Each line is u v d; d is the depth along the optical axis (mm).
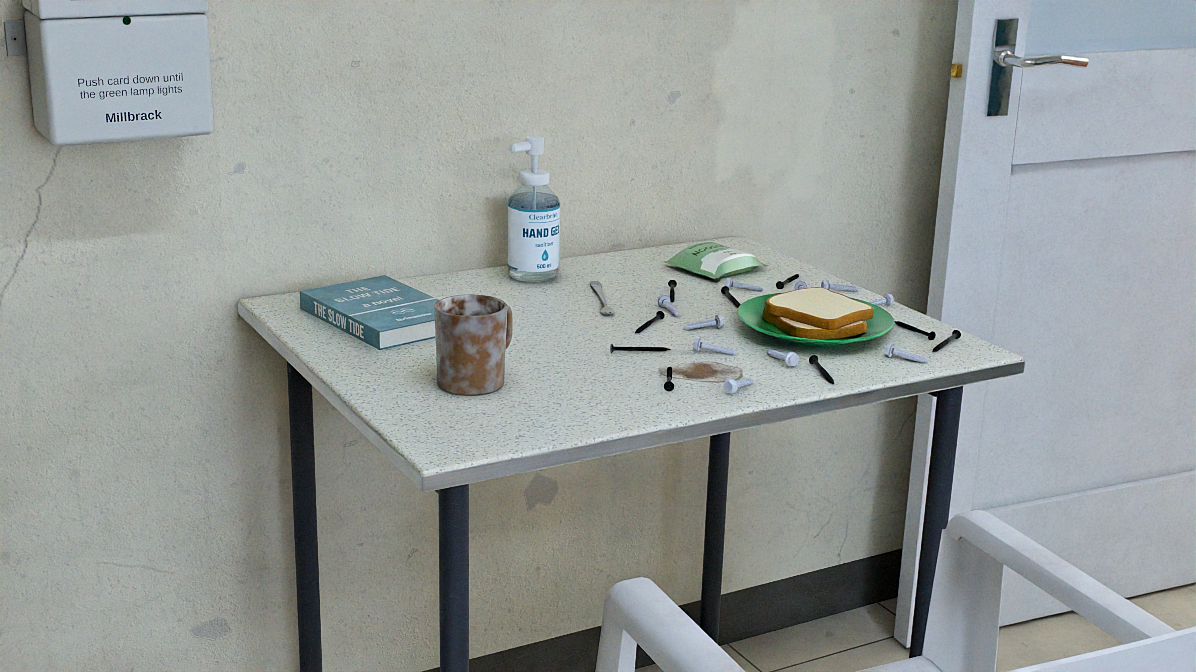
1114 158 2519
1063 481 2703
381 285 2018
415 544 2293
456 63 2092
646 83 2248
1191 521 2853
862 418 2663
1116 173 2531
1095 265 2575
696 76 2286
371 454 2210
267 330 1925
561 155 2215
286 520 2175
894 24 2438
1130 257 2602
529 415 1666
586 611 2492
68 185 1889
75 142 1769
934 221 2606
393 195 2105
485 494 2327
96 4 1734
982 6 2301
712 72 2298
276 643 2228
